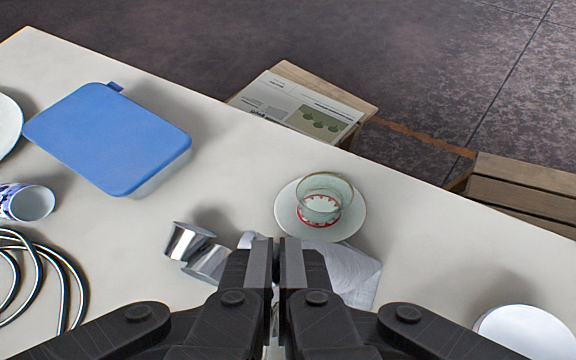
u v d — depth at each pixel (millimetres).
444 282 416
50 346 63
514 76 1473
